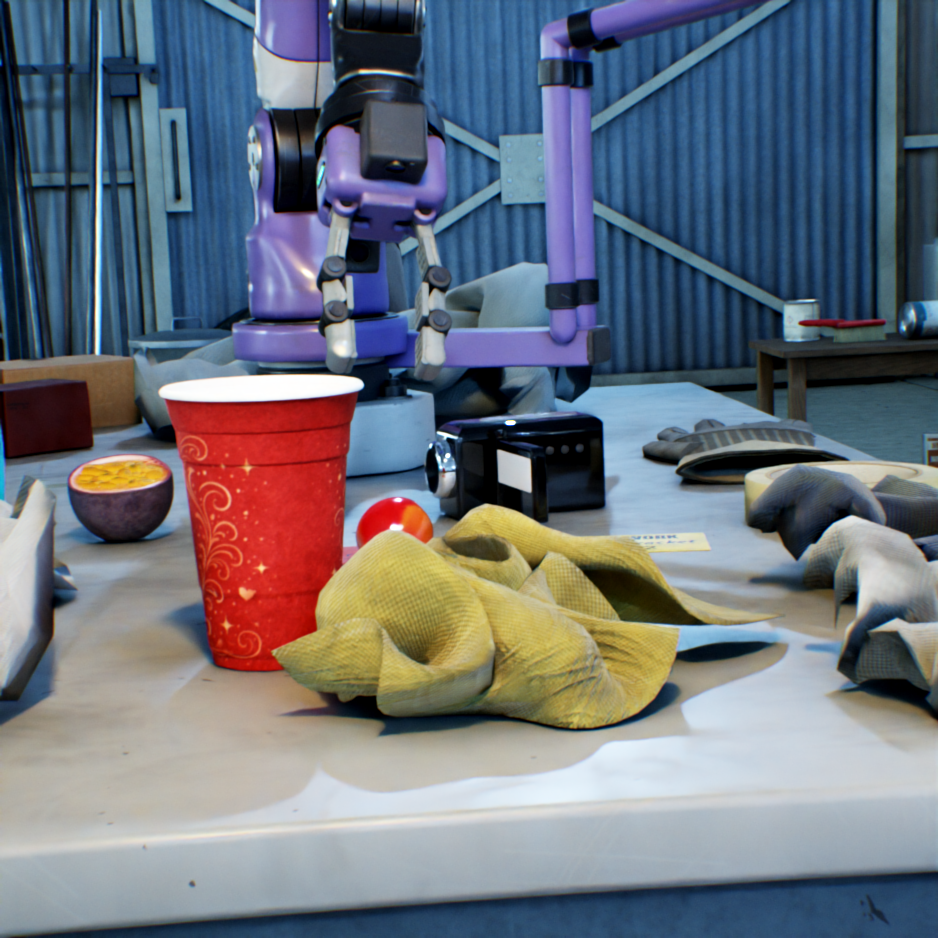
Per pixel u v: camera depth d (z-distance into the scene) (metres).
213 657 0.820
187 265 9.222
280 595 0.795
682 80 9.313
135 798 0.639
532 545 0.782
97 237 8.779
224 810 0.622
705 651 0.806
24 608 0.739
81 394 1.579
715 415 1.629
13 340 9.016
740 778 0.633
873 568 0.722
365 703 0.745
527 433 1.154
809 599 0.898
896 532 0.744
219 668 0.812
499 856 0.612
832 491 0.882
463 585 0.712
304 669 0.716
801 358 5.944
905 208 9.640
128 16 9.100
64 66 8.844
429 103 1.092
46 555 0.765
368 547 0.731
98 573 1.037
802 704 0.719
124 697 0.771
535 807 0.613
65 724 0.735
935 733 0.676
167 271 9.159
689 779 0.634
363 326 1.357
